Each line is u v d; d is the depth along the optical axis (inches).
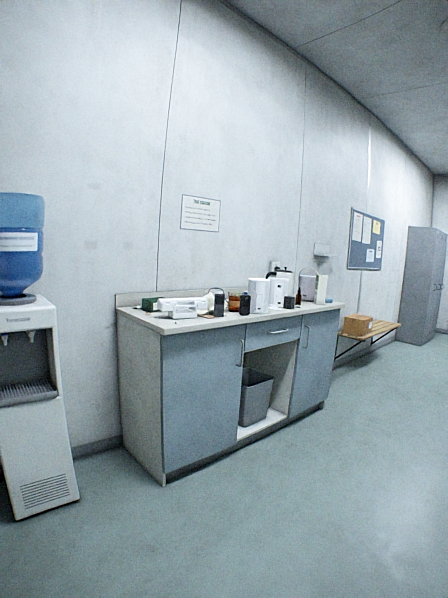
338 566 42.13
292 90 93.28
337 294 130.24
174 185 72.26
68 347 61.75
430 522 50.03
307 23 76.41
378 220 147.12
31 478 45.26
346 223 126.86
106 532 46.16
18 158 48.61
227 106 77.75
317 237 114.02
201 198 77.88
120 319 66.82
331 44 84.84
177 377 57.93
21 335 47.02
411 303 182.15
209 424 65.46
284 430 86.87
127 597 35.53
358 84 107.51
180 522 51.12
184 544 46.02
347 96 115.86
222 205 82.79
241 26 75.04
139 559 41.79
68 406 63.14
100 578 37.63
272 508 56.34
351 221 128.55
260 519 53.24
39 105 48.74
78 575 37.58
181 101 68.63
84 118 55.05
